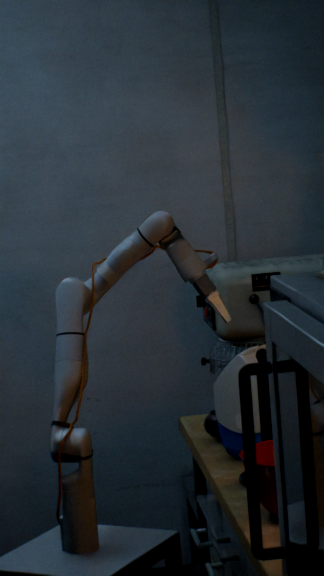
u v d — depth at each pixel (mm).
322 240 5353
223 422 3921
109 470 5369
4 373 5285
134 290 5301
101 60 5192
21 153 5200
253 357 3858
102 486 5373
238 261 5091
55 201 5232
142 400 5351
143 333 5323
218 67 5236
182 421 4476
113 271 3953
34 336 5281
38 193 5223
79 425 5337
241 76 5251
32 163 5208
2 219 5220
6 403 5299
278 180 5310
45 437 5329
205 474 3925
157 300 5314
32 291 5261
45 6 5149
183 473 5400
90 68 5191
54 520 5368
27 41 5156
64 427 3844
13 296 5256
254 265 4923
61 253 5256
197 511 4546
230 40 5232
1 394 5293
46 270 5258
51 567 3707
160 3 5190
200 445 4138
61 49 5172
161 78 5222
